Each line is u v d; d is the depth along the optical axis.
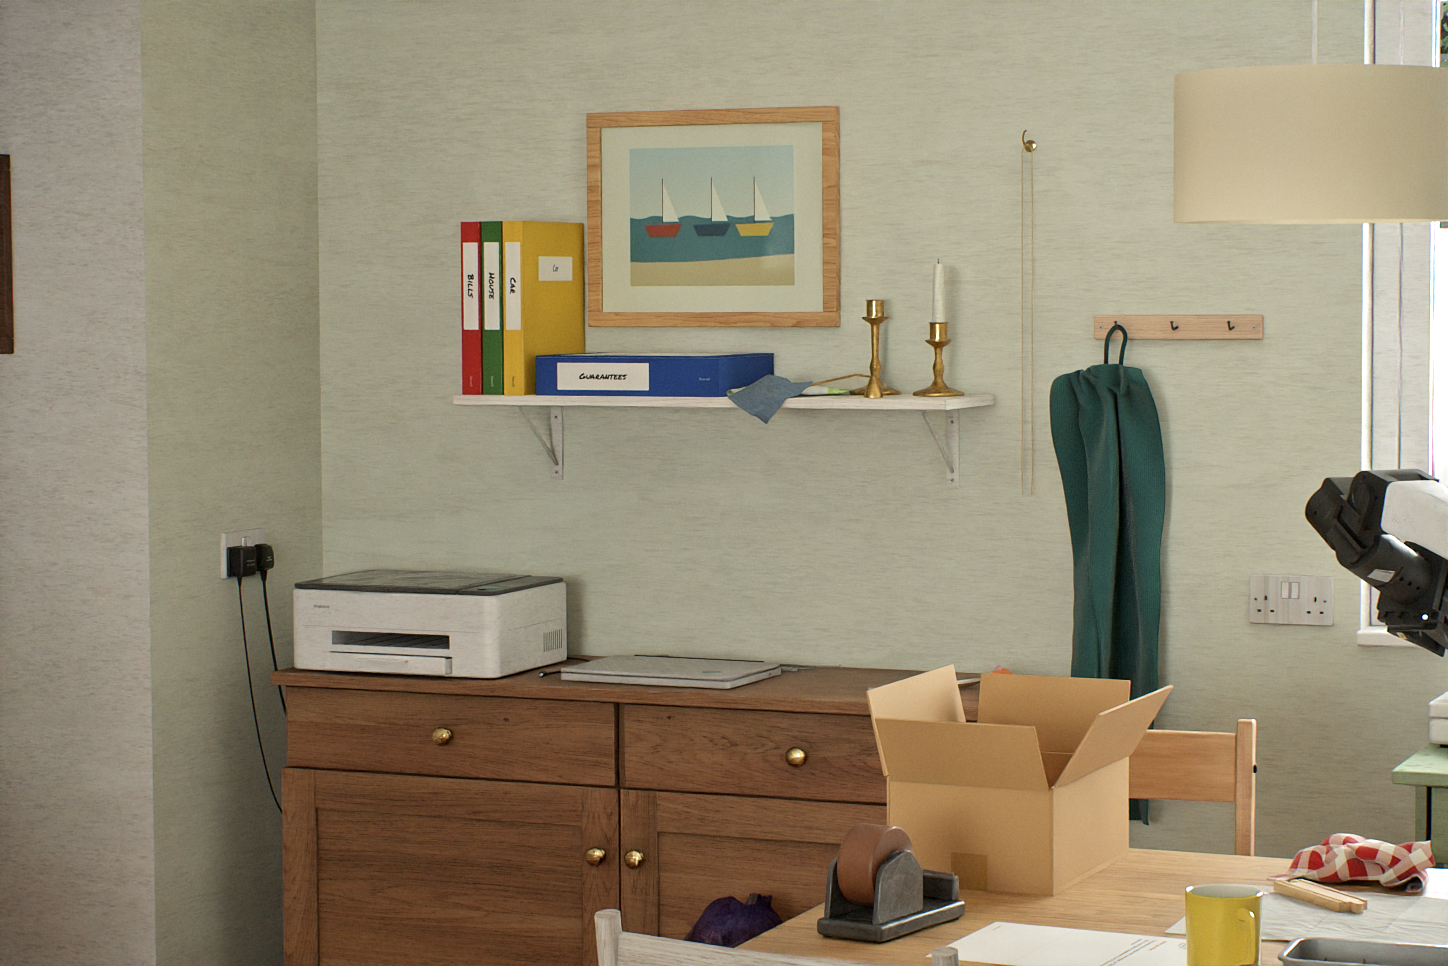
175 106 5.692
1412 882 3.931
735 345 5.835
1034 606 5.638
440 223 6.060
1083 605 5.509
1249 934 3.329
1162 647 5.550
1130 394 5.480
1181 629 5.535
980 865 3.903
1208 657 5.519
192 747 5.783
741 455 5.843
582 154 5.935
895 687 4.034
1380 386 5.450
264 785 6.018
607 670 5.555
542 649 5.764
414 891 5.677
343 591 5.704
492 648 5.597
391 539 6.142
